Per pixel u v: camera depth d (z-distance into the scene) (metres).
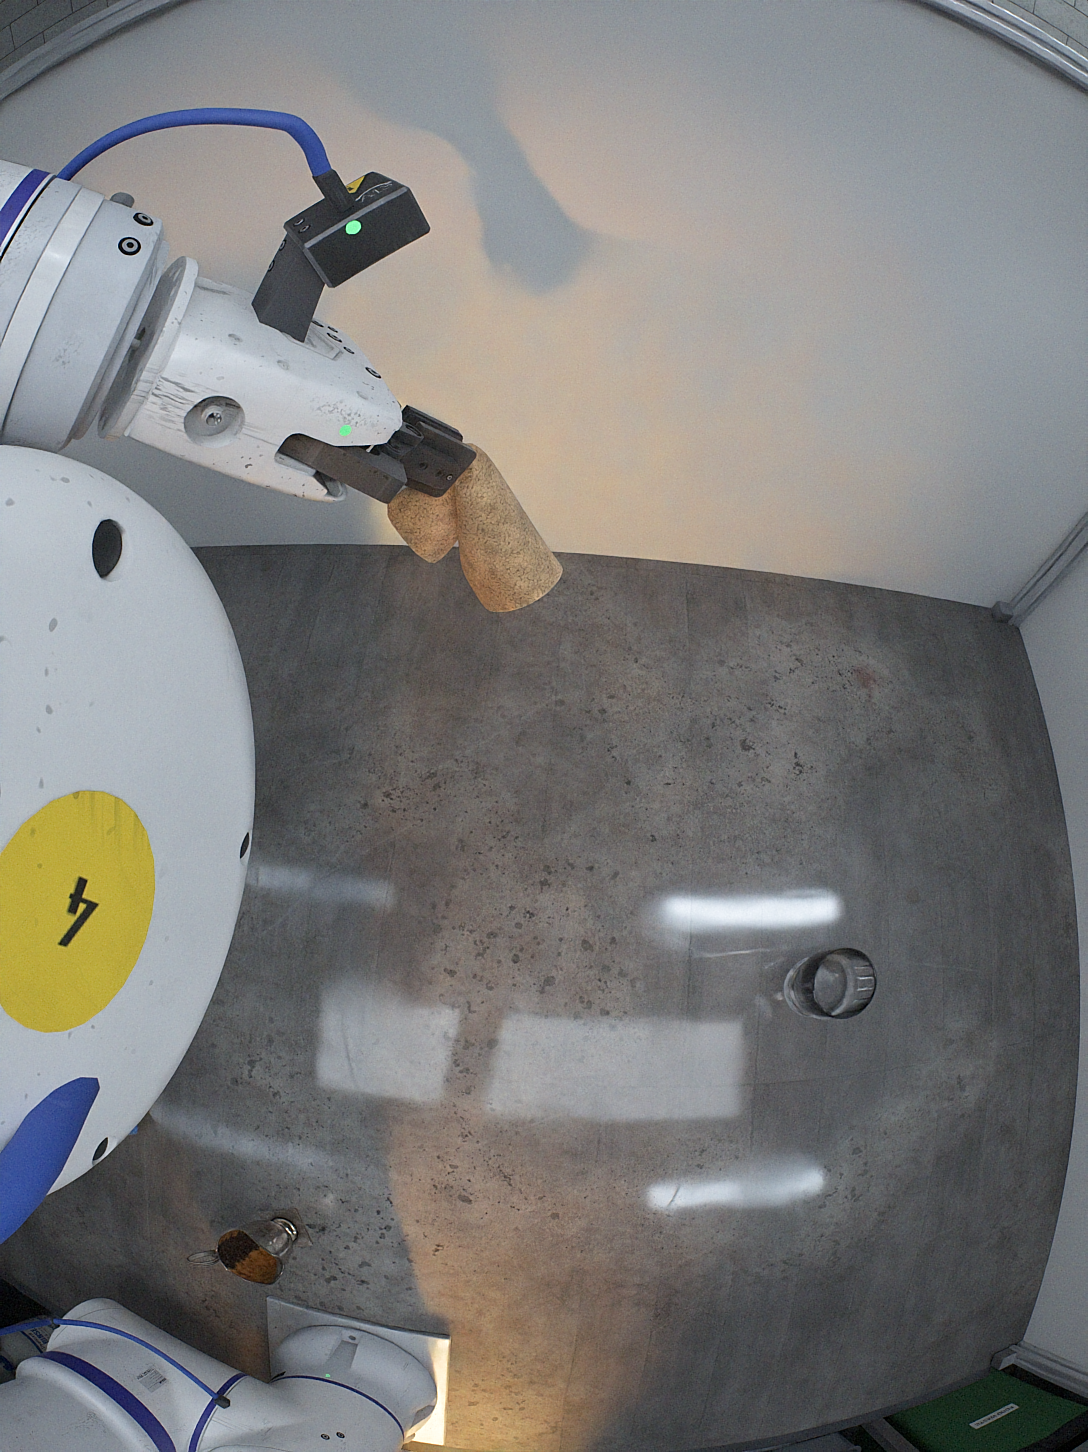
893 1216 0.484
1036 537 0.713
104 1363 0.179
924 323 0.477
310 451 0.206
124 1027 0.061
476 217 0.448
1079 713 0.702
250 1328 0.402
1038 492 0.638
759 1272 0.467
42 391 0.122
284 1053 0.590
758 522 0.801
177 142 0.323
